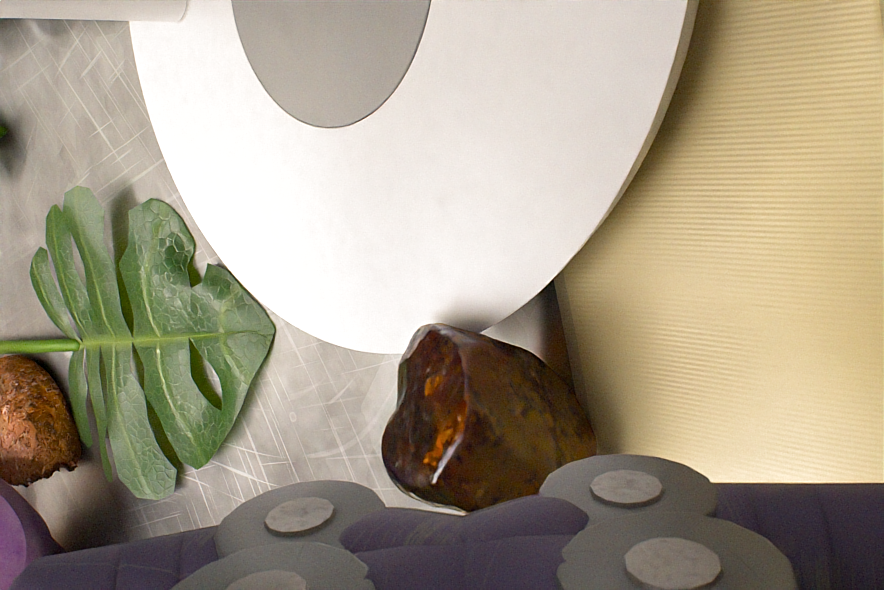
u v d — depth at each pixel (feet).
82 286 1.091
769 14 0.469
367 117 0.624
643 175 0.541
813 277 0.480
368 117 0.623
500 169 0.544
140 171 0.989
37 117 1.154
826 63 0.453
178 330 0.965
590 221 0.503
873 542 0.259
